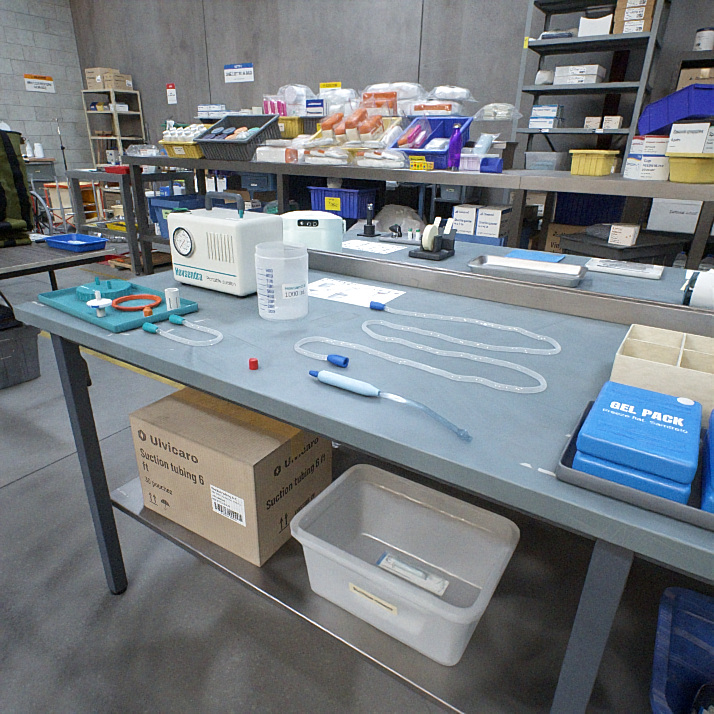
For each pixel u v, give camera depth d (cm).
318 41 573.8
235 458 107.5
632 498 52.0
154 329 94.5
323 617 104.4
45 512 175.8
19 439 217.7
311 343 92.6
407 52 524.1
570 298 110.0
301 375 79.9
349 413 69.0
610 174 294.1
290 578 113.5
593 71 375.5
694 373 65.9
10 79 734.2
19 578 149.5
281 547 122.1
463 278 121.9
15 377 263.9
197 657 127.8
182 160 395.4
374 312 110.2
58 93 791.2
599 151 267.6
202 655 128.3
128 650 129.1
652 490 51.9
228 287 117.2
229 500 113.7
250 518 111.7
